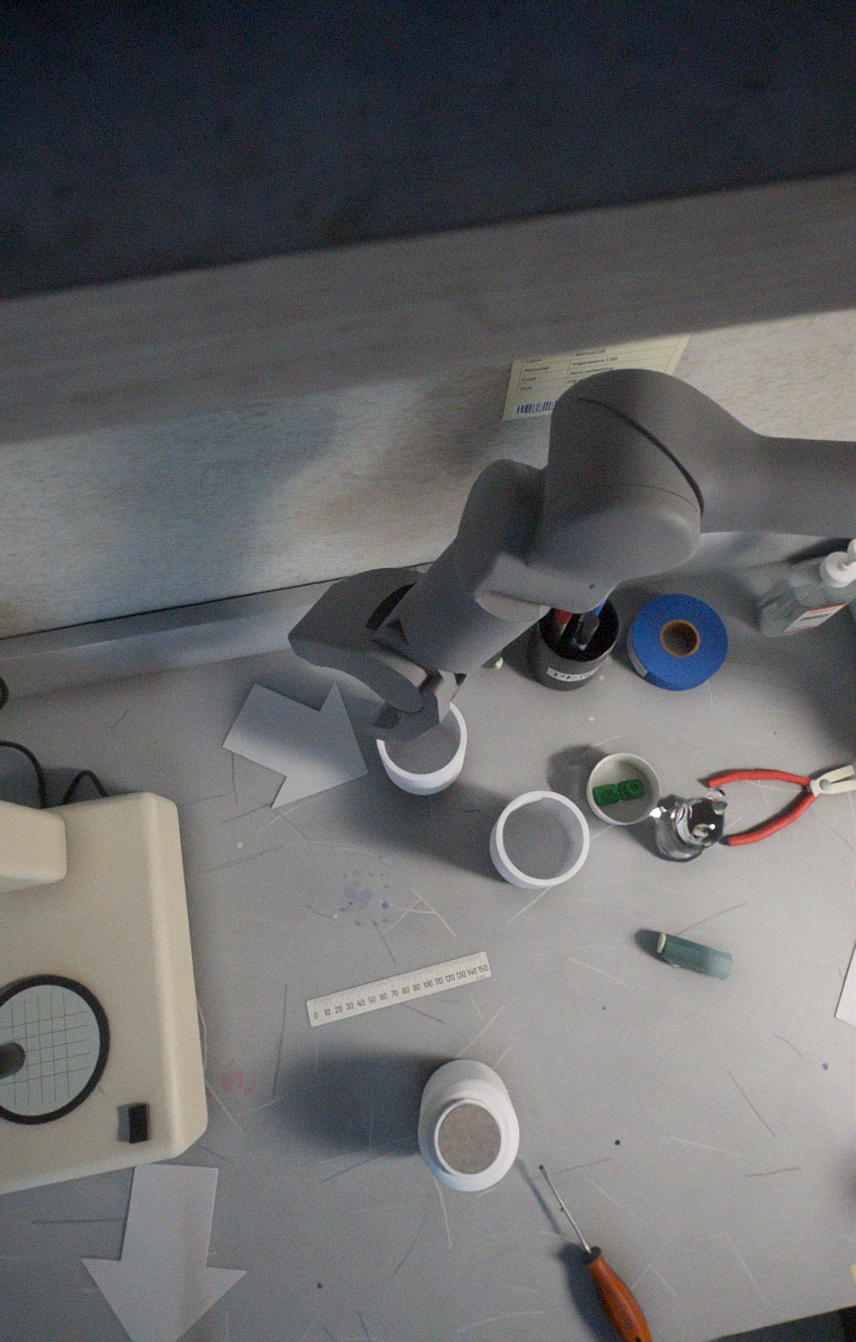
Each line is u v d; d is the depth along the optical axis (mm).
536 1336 633
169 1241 650
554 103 74
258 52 75
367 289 74
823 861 740
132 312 71
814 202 74
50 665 721
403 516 629
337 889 732
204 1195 660
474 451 559
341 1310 638
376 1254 649
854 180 72
